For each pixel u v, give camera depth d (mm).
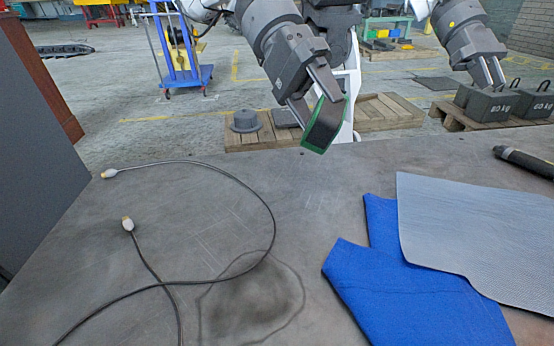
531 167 450
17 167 886
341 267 286
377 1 9107
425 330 237
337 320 266
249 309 278
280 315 271
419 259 297
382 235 335
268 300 285
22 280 313
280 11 336
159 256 336
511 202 396
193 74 3041
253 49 371
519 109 2090
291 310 276
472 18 505
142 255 334
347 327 260
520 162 462
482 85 499
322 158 516
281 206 407
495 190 418
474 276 294
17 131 909
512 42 4727
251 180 464
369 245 341
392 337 233
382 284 276
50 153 1053
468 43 496
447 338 232
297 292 292
